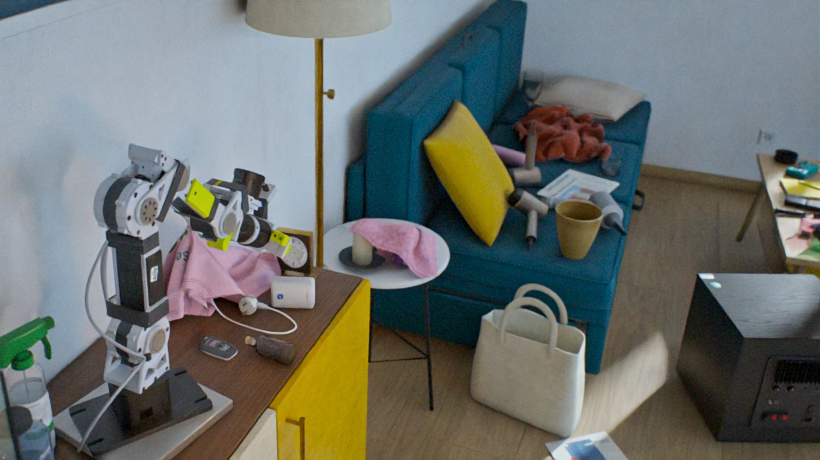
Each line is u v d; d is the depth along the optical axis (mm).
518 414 2562
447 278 2737
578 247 2599
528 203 2810
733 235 3722
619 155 3430
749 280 2598
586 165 3330
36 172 1352
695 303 2645
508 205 2863
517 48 4043
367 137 2639
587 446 2476
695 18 3910
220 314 1672
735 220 3858
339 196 2735
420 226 2575
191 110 1770
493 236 2706
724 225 3810
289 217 2372
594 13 4075
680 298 3239
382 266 2350
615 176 3235
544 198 2968
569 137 3321
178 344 1578
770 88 3908
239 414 1401
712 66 3967
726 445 2497
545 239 2758
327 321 1655
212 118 1860
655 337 2998
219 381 1480
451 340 2822
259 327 1633
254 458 1362
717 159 4133
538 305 2426
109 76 1487
